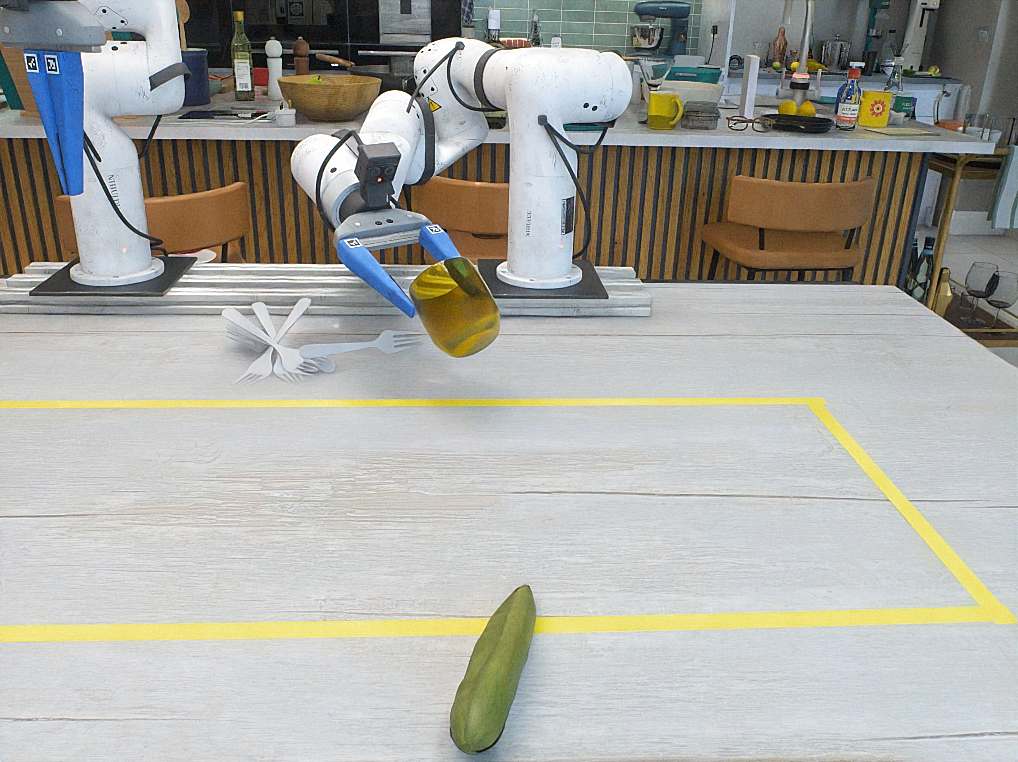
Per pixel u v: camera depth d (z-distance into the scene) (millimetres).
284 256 2729
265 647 617
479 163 2665
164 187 2616
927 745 551
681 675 604
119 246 1220
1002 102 5078
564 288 1268
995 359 1164
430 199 2200
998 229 5372
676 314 1291
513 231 1268
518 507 796
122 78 1142
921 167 2777
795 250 2348
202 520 761
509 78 1186
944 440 942
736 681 600
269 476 833
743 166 2721
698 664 614
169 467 842
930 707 581
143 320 1205
